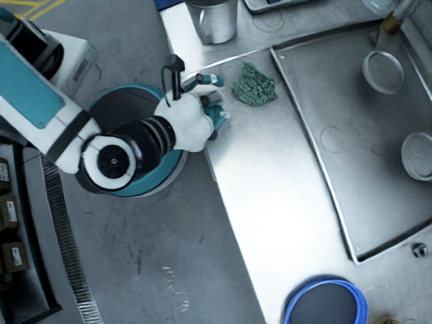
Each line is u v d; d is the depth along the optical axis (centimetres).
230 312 126.8
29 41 47.6
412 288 44.0
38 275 128.7
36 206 147.2
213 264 131.9
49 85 25.3
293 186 50.5
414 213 46.1
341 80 52.2
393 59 44.4
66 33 167.2
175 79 34.2
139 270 134.9
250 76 52.5
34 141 24.8
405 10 38.7
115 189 28.7
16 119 22.9
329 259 47.5
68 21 169.3
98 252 138.6
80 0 172.1
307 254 48.1
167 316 129.3
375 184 48.1
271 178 51.2
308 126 48.7
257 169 51.7
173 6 60.2
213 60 56.4
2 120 43.9
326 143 50.6
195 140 37.2
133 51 156.8
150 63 153.9
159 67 152.7
